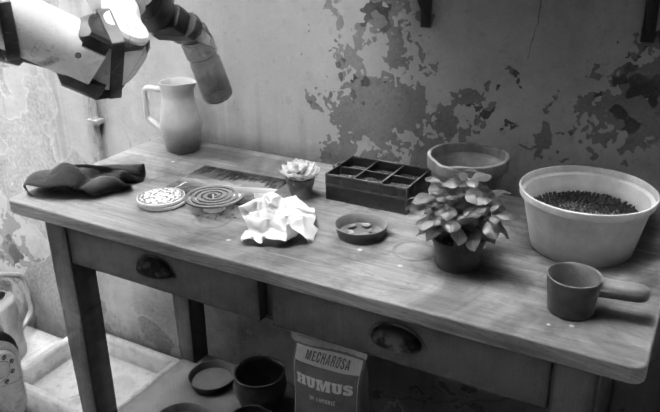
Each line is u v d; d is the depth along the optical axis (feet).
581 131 4.489
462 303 3.566
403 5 4.783
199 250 4.175
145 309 7.353
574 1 4.239
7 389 4.469
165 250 4.310
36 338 8.358
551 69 4.446
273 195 4.542
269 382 6.117
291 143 5.660
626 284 3.341
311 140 5.553
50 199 4.948
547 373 3.450
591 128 4.452
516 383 3.559
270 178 5.230
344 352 5.339
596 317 3.423
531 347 3.277
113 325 7.734
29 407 6.992
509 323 3.390
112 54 3.487
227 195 4.941
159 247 4.328
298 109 5.510
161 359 7.357
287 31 5.310
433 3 4.675
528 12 4.394
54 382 7.386
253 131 5.810
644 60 4.162
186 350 6.657
